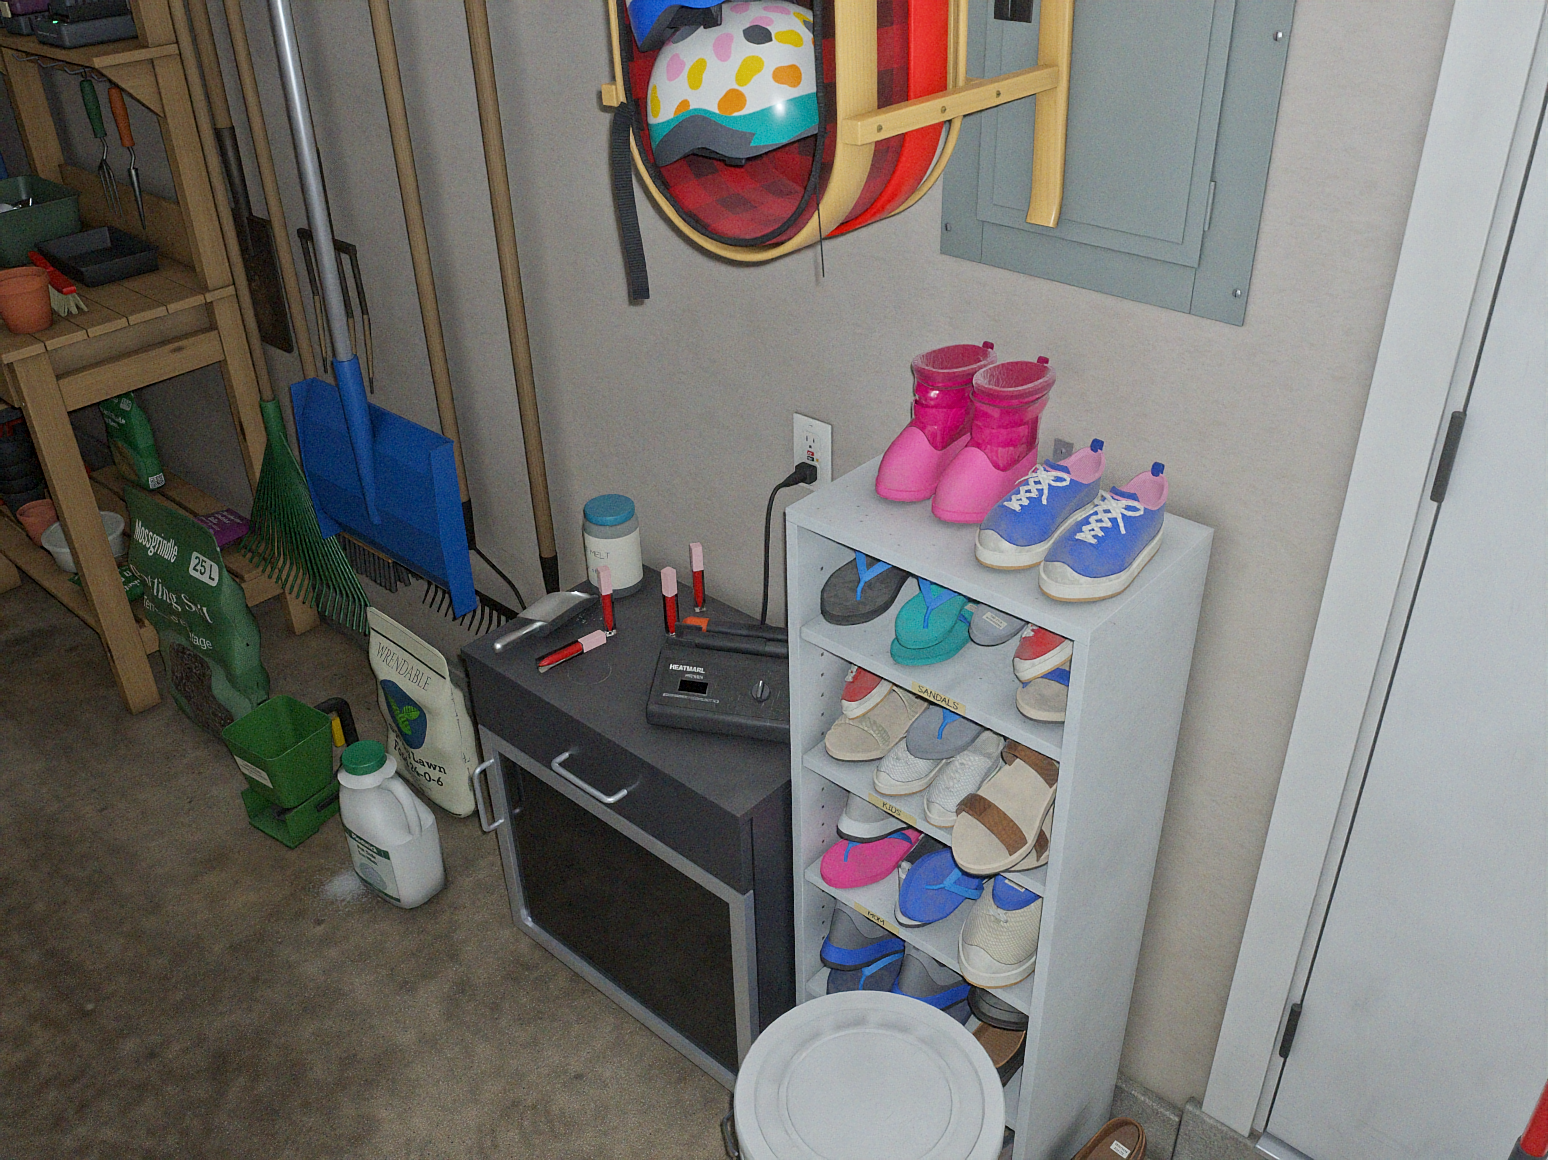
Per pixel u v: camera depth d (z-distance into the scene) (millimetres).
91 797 2794
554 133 2010
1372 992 1630
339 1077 2180
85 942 2444
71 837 2689
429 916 2486
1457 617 1362
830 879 1803
